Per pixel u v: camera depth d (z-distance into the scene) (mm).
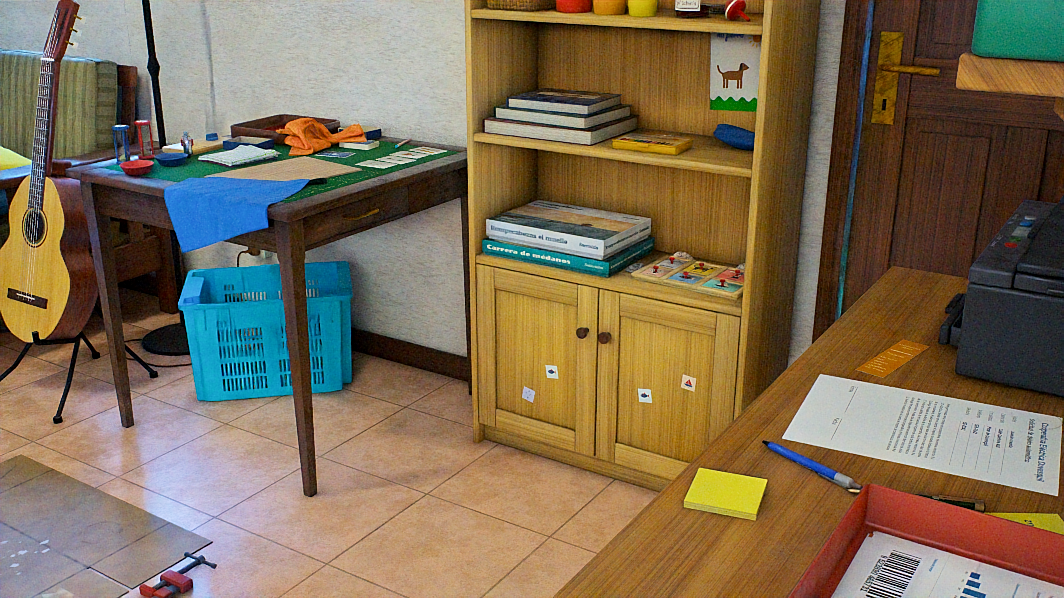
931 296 1720
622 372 2521
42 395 3114
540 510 2515
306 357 2454
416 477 2662
